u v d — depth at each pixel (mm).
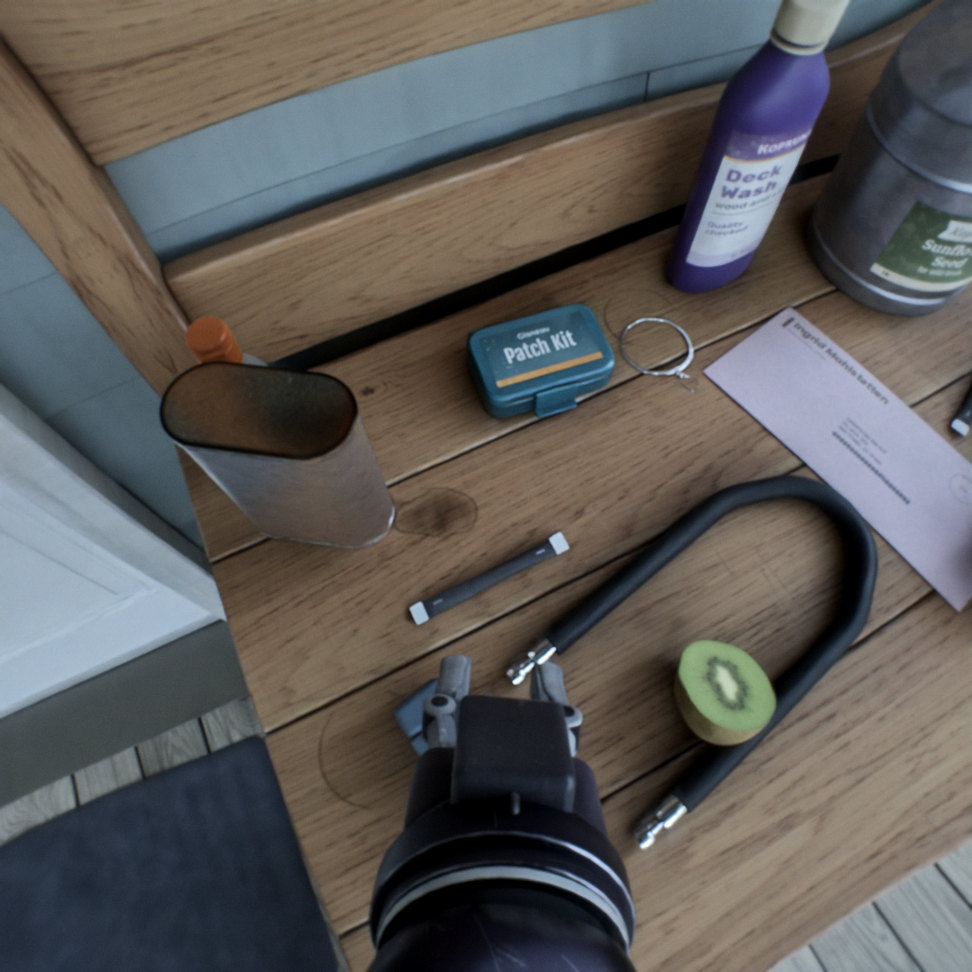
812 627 377
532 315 449
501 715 173
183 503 634
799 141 381
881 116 397
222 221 400
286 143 369
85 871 1029
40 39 245
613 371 462
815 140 539
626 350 471
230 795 1087
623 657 371
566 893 137
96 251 311
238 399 275
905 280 449
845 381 453
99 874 1025
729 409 446
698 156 491
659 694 361
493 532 407
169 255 401
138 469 553
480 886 137
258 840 1054
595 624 370
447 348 474
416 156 428
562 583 392
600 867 142
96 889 1016
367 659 372
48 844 1047
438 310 568
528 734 166
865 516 406
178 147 340
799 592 386
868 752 343
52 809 1077
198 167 355
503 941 117
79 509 505
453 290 493
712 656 345
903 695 356
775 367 459
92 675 1163
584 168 448
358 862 324
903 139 383
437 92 386
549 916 124
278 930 988
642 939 305
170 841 1048
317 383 279
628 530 406
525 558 391
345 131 380
